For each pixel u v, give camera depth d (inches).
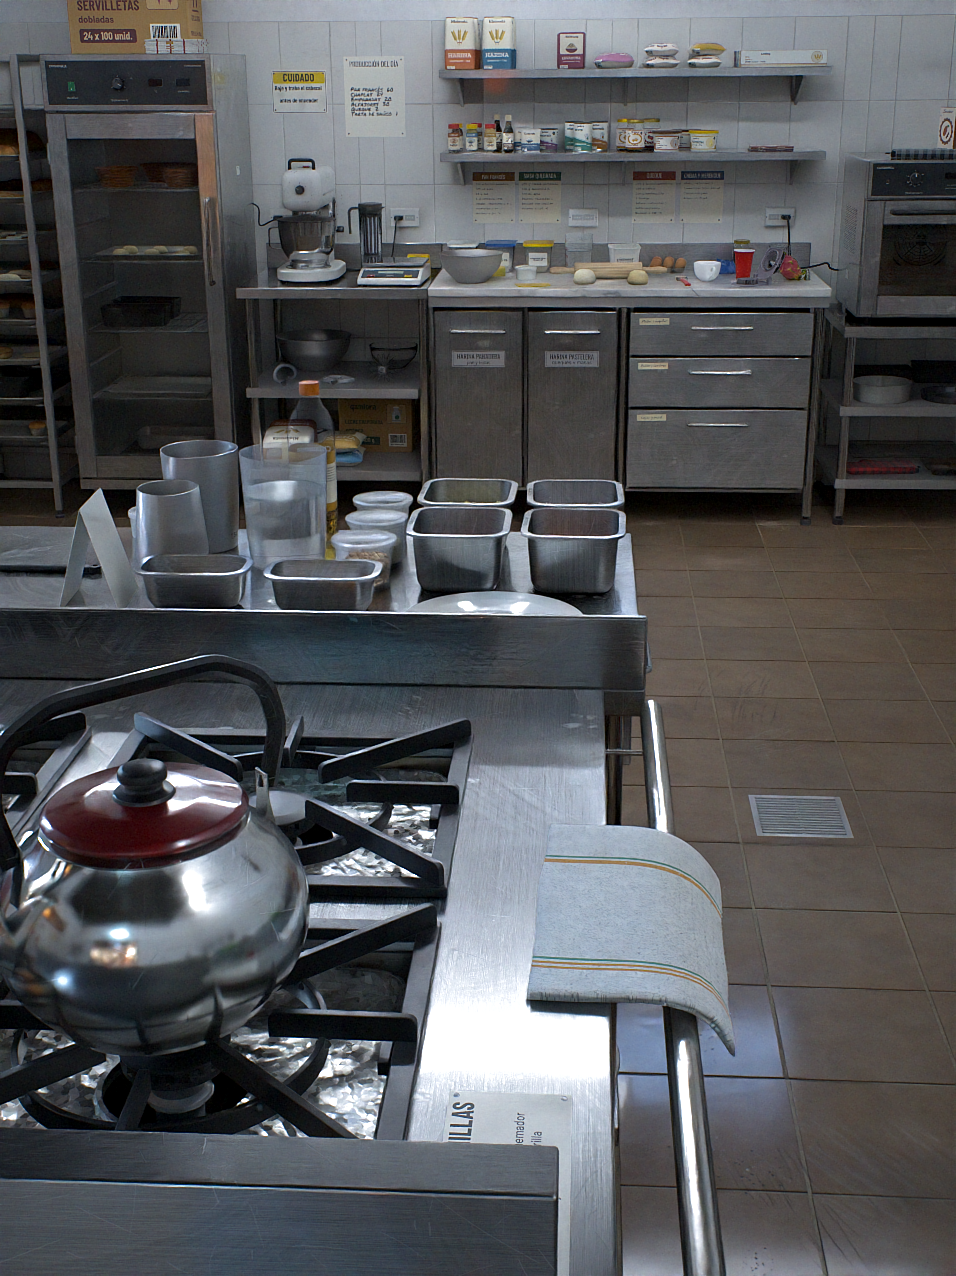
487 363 237.00
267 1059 55.41
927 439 261.96
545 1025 54.01
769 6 242.01
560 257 255.18
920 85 244.18
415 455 253.79
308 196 234.72
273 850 51.17
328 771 71.22
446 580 97.67
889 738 165.92
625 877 62.86
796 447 238.19
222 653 83.84
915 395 244.25
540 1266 37.80
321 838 82.01
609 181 251.75
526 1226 37.56
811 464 239.54
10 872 50.35
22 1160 38.75
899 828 146.42
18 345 255.92
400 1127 48.13
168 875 48.32
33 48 250.83
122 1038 48.63
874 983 121.82
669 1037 54.54
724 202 251.65
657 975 56.14
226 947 48.34
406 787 69.04
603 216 253.55
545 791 71.39
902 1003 119.19
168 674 50.20
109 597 98.04
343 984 59.51
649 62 236.79
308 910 52.13
